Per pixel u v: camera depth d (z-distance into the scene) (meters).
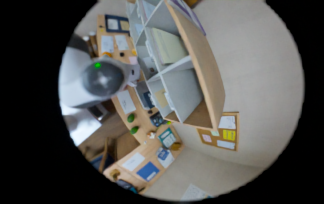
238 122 0.392
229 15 0.238
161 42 0.249
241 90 0.348
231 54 0.321
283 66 0.172
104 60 0.076
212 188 0.329
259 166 0.316
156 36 0.234
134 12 0.260
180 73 0.336
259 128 0.311
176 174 0.596
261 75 0.256
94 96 0.071
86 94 0.063
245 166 0.416
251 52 0.255
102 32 0.387
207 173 0.522
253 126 0.338
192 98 0.371
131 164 0.436
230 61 0.338
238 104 0.380
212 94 0.190
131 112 0.540
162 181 0.505
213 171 0.524
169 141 0.836
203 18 0.321
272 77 0.221
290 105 0.172
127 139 0.755
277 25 0.127
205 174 0.517
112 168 0.299
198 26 0.246
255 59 0.254
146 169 0.509
